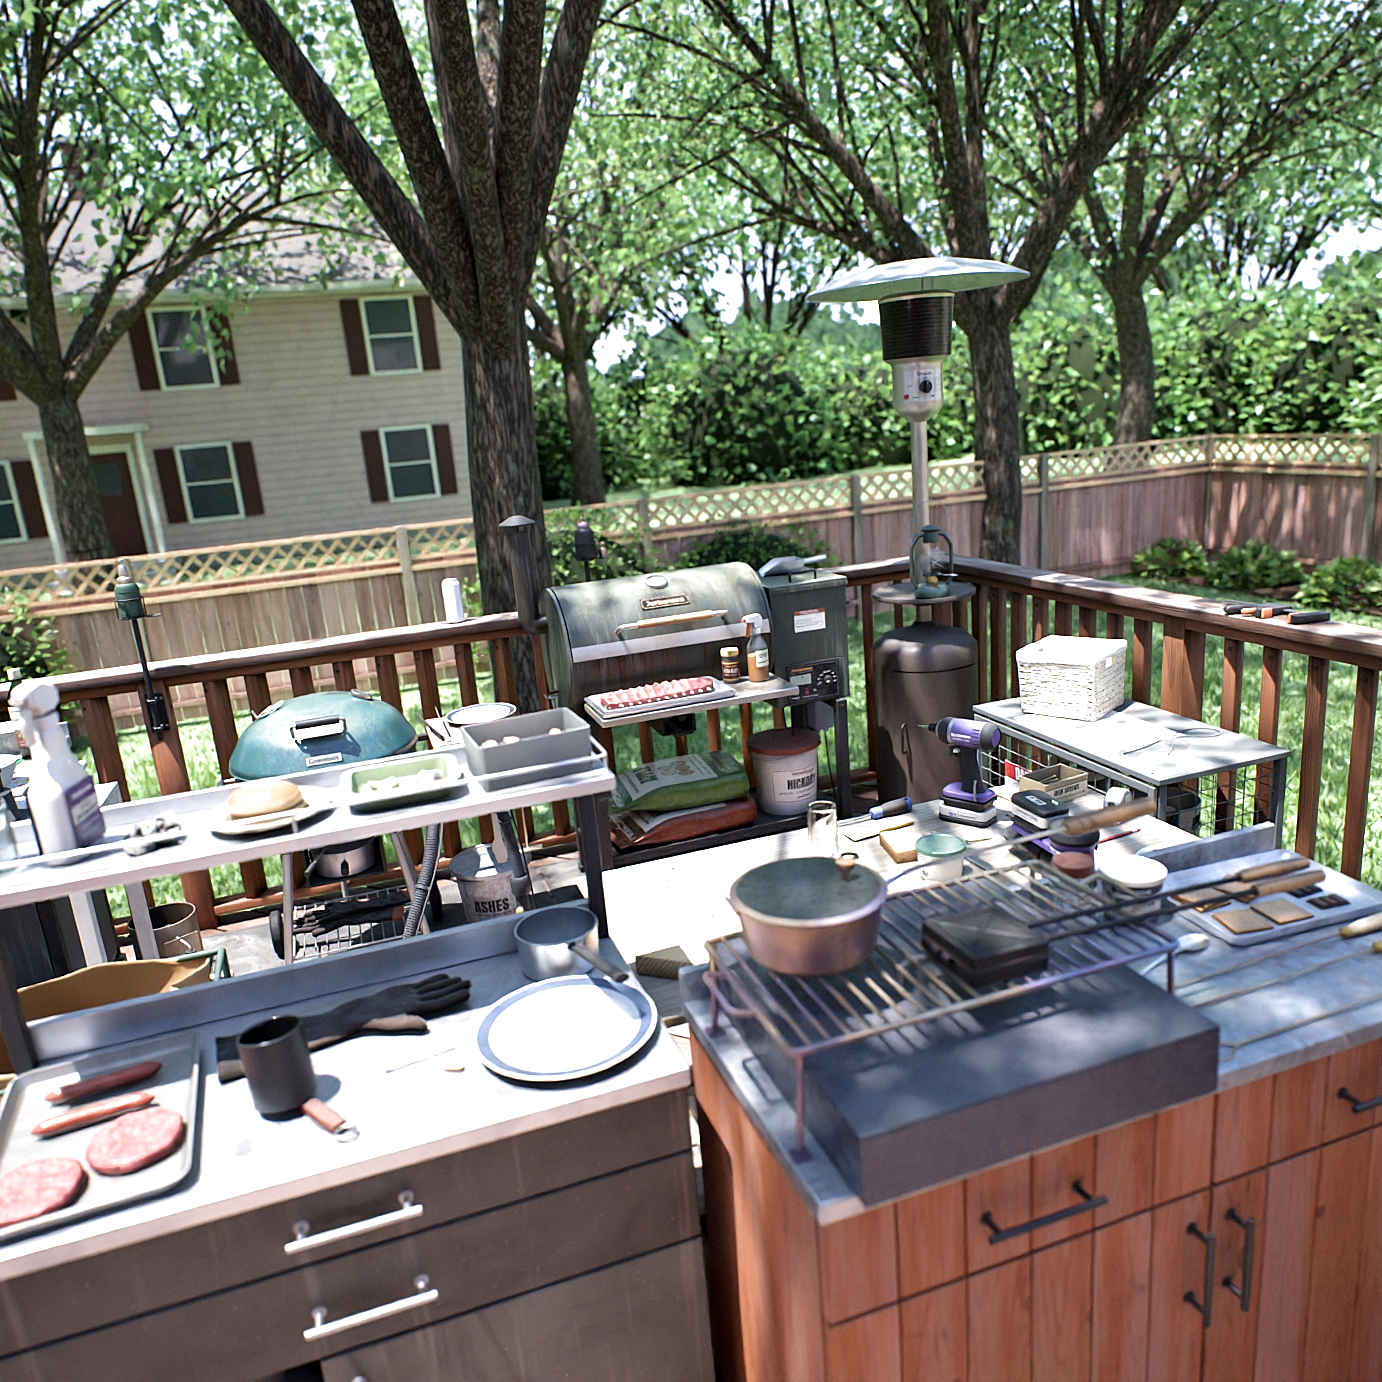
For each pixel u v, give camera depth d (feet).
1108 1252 4.410
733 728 26.184
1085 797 8.111
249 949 12.472
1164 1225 4.484
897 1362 4.163
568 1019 5.117
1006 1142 3.921
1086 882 5.027
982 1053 4.103
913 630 13.735
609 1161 4.736
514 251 20.890
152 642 30.298
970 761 7.705
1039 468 38.389
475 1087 4.666
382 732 10.816
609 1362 4.982
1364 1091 4.714
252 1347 4.384
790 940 4.287
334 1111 4.503
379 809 4.976
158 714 12.234
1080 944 4.823
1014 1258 4.258
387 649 13.049
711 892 7.080
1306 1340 4.990
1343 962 5.033
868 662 15.275
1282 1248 4.773
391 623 32.302
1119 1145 4.293
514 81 18.103
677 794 12.739
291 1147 4.377
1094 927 4.529
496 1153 4.545
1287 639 9.637
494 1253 4.653
